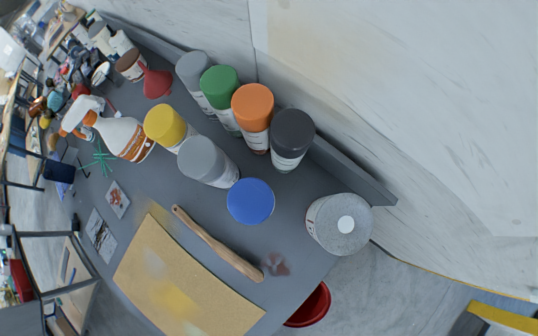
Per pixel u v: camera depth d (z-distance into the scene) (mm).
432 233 395
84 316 743
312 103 327
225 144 456
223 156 286
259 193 236
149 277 370
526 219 98
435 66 119
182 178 434
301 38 206
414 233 493
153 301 354
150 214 408
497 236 176
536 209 75
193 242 403
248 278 391
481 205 181
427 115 171
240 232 414
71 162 421
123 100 479
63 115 429
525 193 91
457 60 95
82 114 208
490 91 85
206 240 372
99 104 448
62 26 711
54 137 389
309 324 730
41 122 391
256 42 265
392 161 300
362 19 133
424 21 92
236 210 231
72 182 405
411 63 137
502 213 144
